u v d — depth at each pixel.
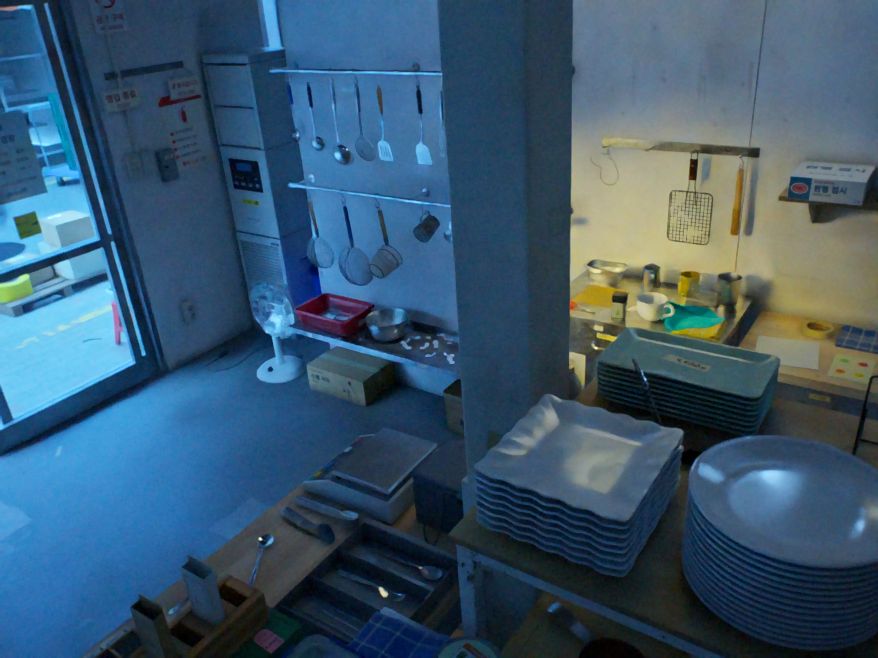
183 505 3.366
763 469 1.015
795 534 0.900
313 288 4.831
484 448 1.476
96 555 3.105
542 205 1.229
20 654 2.663
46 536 3.235
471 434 1.481
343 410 4.008
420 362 3.600
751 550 0.875
